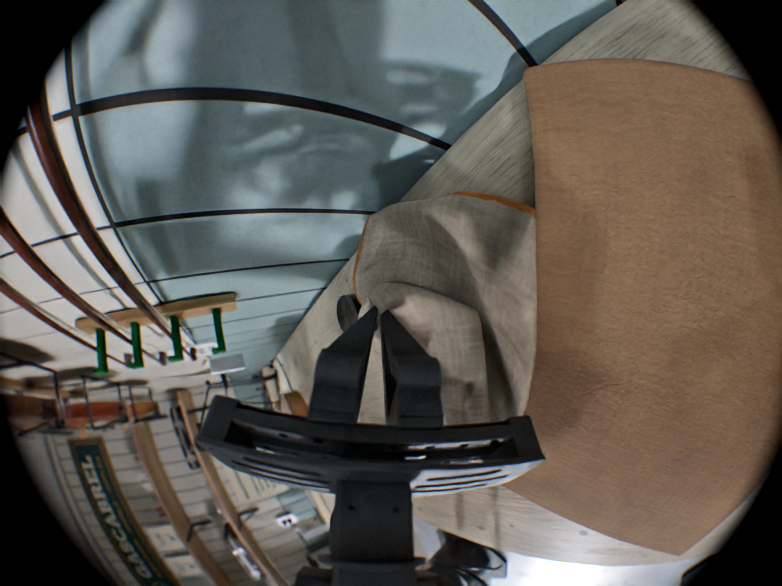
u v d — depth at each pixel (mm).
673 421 59
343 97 106
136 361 167
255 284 281
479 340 141
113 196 74
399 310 164
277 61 71
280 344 722
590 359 102
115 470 495
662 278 69
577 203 96
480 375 137
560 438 115
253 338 530
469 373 139
